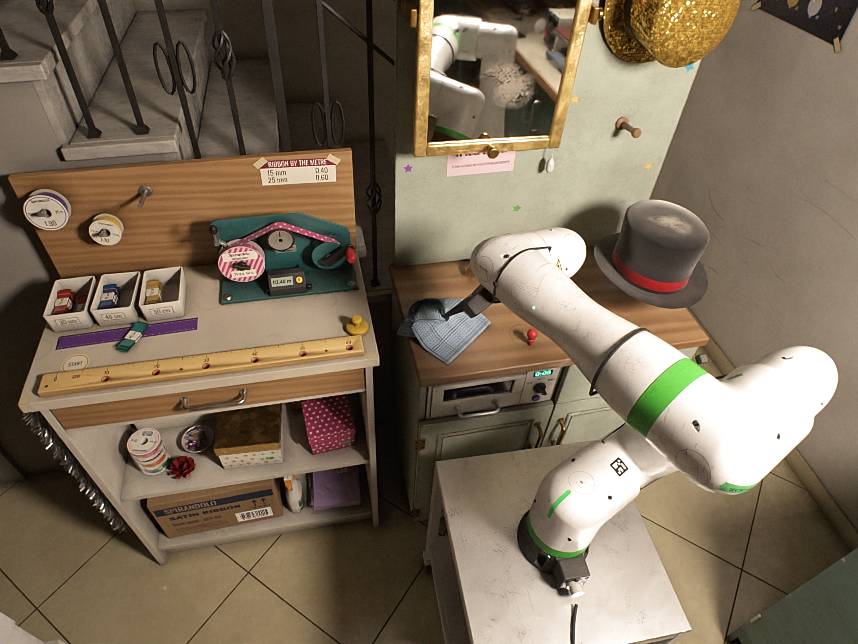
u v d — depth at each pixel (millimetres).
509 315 1394
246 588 1692
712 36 1066
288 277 1299
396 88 1157
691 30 1047
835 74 1705
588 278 1510
